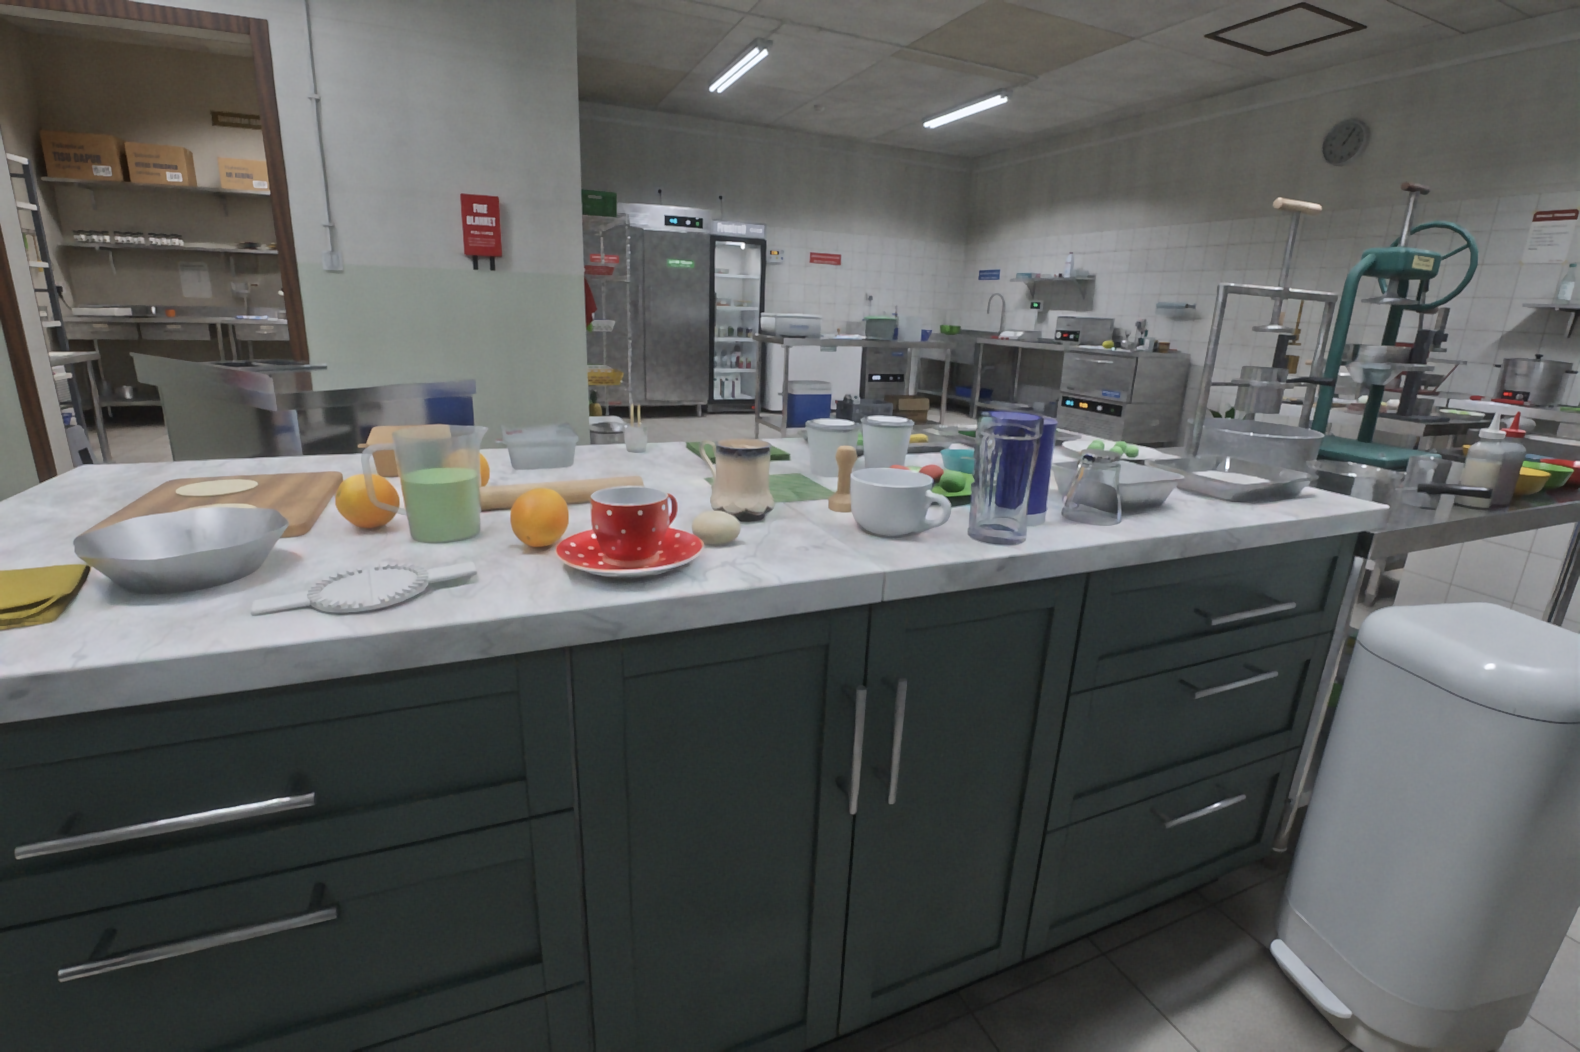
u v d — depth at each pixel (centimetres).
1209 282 604.0
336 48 317.0
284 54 310.2
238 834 62.4
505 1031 79.0
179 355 613.8
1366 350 192.2
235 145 591.0
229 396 199.0
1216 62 509.7
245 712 59.8
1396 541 129.1
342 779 65.3
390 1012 72.7
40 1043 60.5
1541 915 101.3
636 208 657.3
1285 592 119.1
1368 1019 109.7
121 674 53.2
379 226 342.3
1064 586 95.7
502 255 367.2
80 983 60.6
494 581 71.6
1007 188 821.3
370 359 355.8
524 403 391.0
